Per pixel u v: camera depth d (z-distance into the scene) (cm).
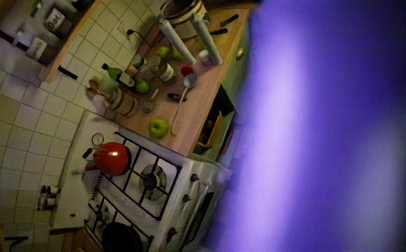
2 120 47.4
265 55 7.1
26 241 60.9
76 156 80.1
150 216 76.1
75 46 68.7
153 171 79.2
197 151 122.0
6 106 48.0
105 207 88.9
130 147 93.4
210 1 101.8
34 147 63.3
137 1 88.4
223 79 88.0
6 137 50.2
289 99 5.7
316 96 5.3
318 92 5.3
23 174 59.5
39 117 63.0
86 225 87.7
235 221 5.7
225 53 82.9
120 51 92.5
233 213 6.0
